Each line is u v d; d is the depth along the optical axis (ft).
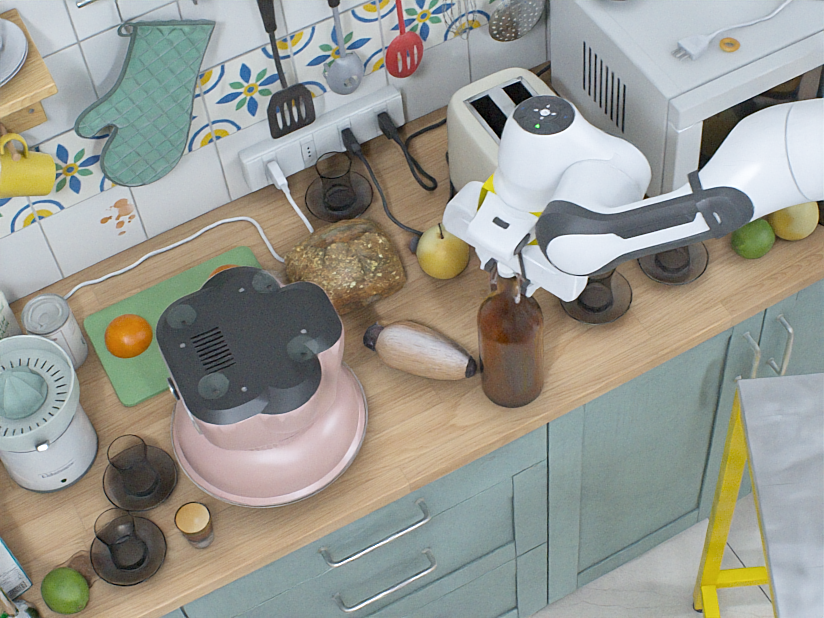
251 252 7.503
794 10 7.050
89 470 6.828
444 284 7.314
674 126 6.830
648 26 7.050
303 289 6.330
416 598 7.804
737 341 7.442
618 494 8.165
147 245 7.622
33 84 5.820
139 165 6.889
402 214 7.605
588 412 7.224
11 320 7.080
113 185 7.217
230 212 7.710
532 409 6.839
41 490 6.714
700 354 7.380
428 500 7.024
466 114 7.143
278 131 7.205
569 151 5.409
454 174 7.517
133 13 6.491
